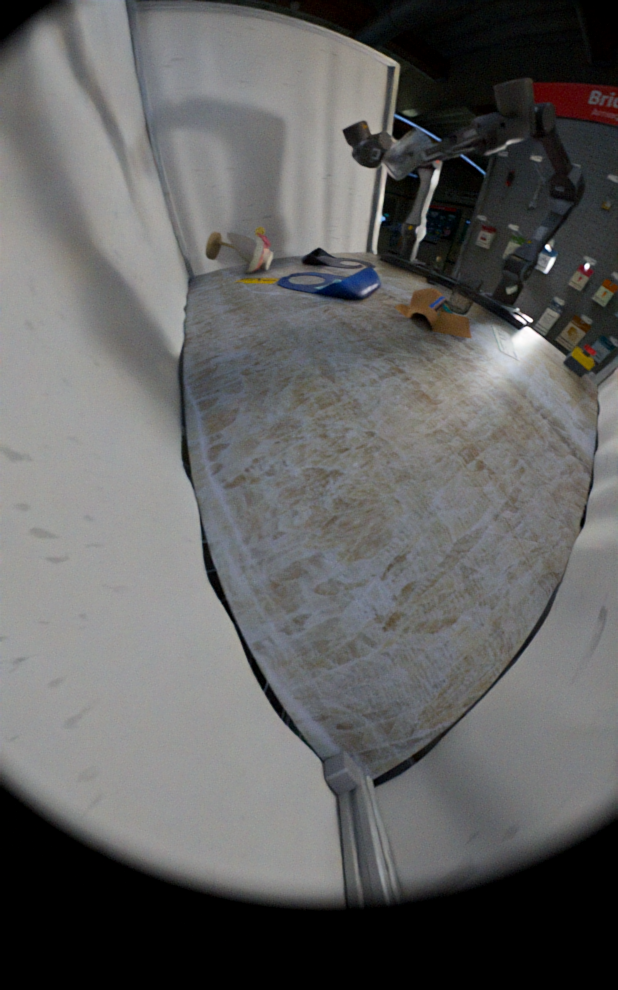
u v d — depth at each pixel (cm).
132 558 6.1
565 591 8.4
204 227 49.2
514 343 37.0
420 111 120.1
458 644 8.4
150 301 19.6
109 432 8.0
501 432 20.7
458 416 21.9
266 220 57.8
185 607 7.3
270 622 9.8
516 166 47.0
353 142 27.2
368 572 12.4
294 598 11.0
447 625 9.4
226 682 5.2
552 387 27.8
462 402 23.4
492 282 103.7
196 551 11.6
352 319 35.1
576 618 5.7
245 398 22.2
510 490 16.1
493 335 37.7
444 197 482.1
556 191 19.3
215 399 21.9
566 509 14.0
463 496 16.0
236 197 46.5
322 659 8.3
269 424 20.2
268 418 20.6
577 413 23.9
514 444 19.6
